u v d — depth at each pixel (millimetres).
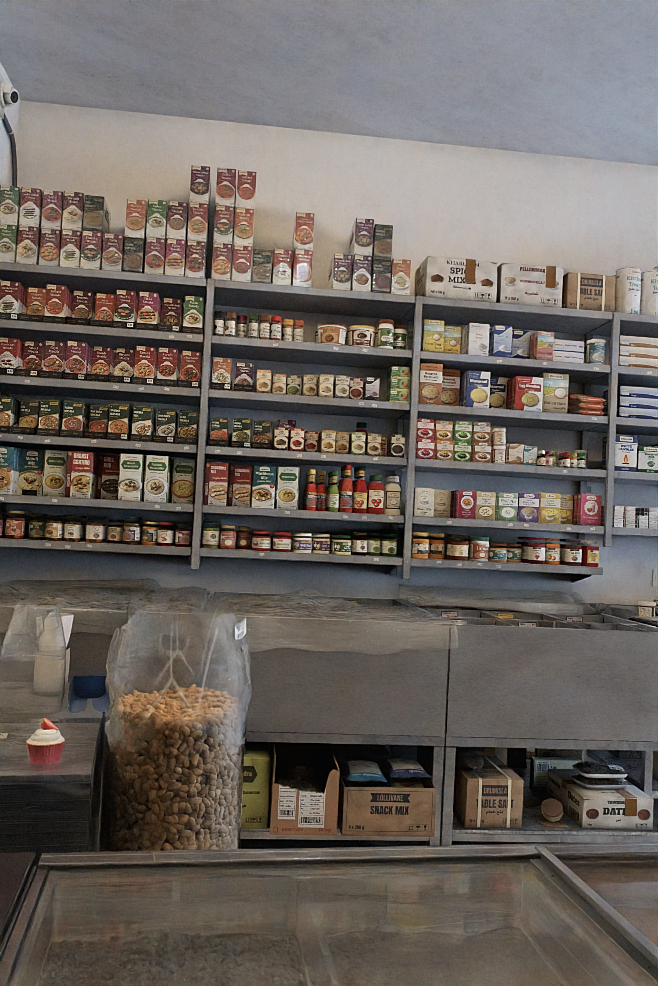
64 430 3504
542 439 4051
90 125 3864
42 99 3813
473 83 3490
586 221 4114
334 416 3943
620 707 3012
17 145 3825
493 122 3811
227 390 3577
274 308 3892
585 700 2999
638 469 3781
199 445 3551
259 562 3881
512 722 2965
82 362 3533
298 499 3911
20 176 3821
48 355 3544
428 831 2852
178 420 3862
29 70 3568
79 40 3323
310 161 3972
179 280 3569
